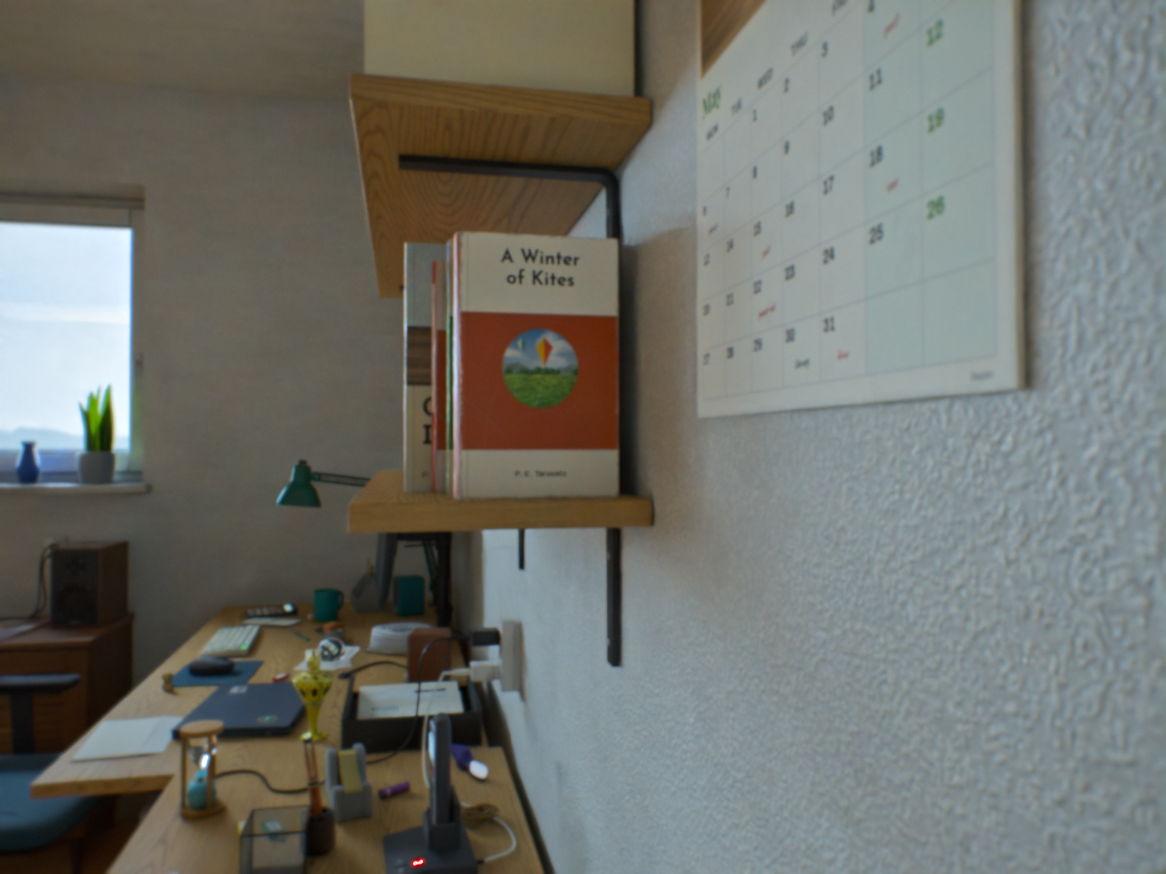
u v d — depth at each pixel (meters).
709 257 0.543
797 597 0.431
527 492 0.691
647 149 0.696
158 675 2.081
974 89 0.292
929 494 0.323
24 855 2.660
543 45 0.683
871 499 0.363
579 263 0.703
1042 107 0.267
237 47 2.701
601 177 0.787
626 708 0.757
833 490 0.395
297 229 3.085
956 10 0.301
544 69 0.683
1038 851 0.268
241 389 3.036
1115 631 0.239
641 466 0.711
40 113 2.918
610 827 0.813
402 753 1.552
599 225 0.865
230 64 2.822
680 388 0.612
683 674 0.604
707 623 0.557
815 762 0.412
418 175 0.803
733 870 0.513
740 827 0.502
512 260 0.691
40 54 2.748
